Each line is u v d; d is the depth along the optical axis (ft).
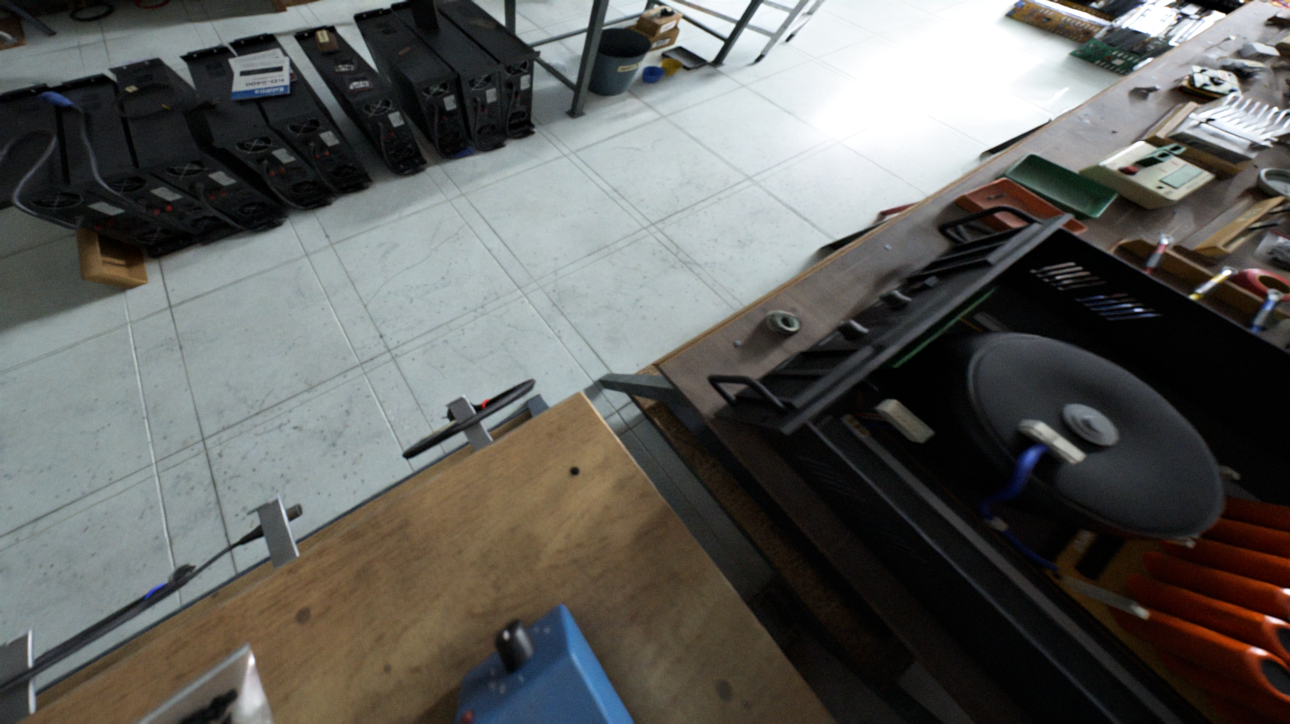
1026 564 1.256
